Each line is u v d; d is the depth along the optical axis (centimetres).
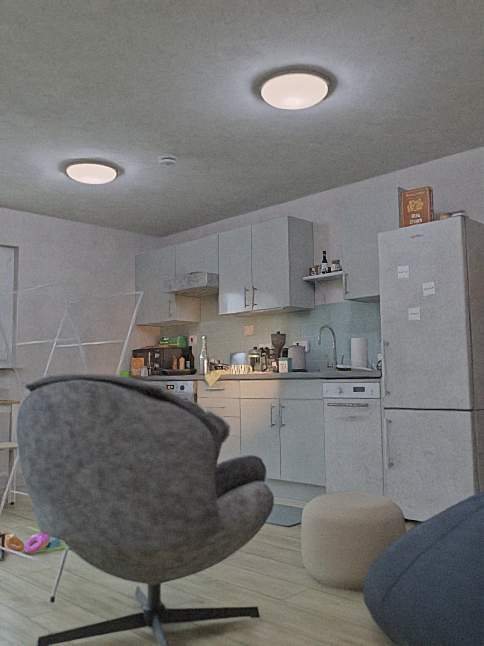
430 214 382.0
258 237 500.0
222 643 201.7
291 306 475.0
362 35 270.1
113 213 550.6
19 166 427.4
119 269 607.4
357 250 430.6
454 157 417.4
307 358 496.5
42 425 192.2
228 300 520.8
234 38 271.0
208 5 246.8
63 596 248.1
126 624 208.7
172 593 249.7
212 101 332.0
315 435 414.9
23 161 417.9
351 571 245.1
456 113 351.7
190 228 609.2
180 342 590.6
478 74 306.6
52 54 282.0
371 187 463.5
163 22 258.1
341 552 246.7
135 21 257.1
